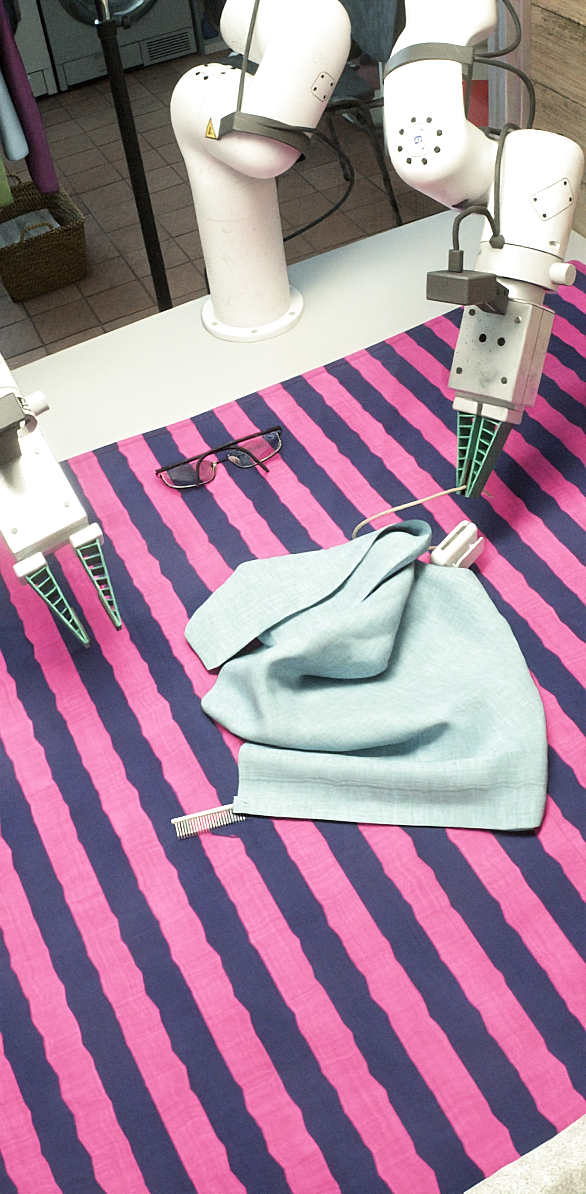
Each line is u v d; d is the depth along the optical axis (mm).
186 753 879
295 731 841
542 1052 678
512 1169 614
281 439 1133
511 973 720
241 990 737
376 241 1387
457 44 853
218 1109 680
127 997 743
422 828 808
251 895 787
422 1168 636
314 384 1191
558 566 968
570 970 715
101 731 906
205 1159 658
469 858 785
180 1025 724
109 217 3296
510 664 878
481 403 929
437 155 856
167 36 4101
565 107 1255
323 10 975
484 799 801
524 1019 696
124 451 1152
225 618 943
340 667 879
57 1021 735
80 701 931
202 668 939
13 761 895
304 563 963
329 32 988
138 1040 720
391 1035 701
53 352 2812
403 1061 687
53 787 873
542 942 732
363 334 1247
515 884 766
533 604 941
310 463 1102
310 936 757
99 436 1177
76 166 3595
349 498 1060
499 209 868
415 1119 658
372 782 814
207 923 776
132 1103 689
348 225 3076
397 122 872
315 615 930
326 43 993
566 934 734
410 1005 715
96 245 3180
